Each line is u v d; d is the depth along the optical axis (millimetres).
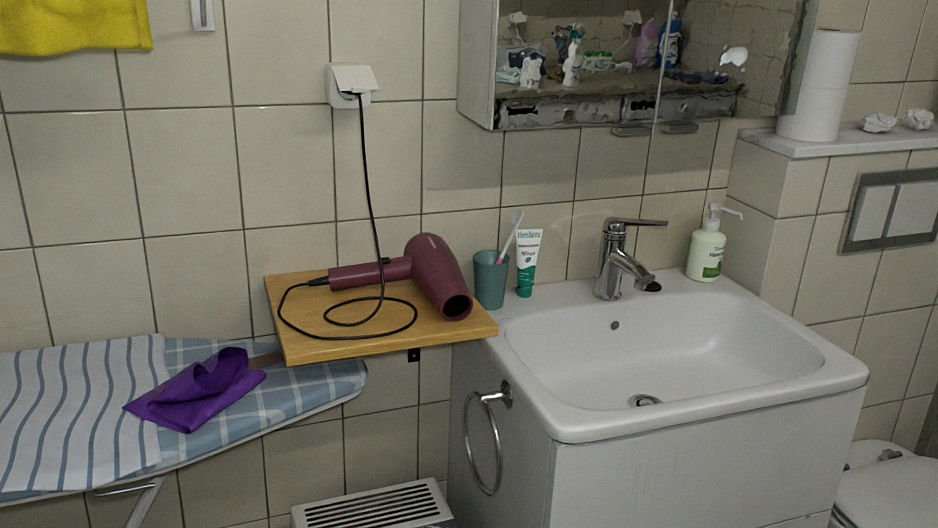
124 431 984
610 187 1450
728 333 1473
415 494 1421
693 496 1192
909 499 1519
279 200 1237
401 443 1519
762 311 1408
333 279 1208
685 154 1481
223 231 1227
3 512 1286
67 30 824
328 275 1208
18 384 1076
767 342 1393
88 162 1116
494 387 1262
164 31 1083
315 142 1220
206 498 1412
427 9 1198
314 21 1147
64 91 1070
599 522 1140
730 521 1250
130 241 1181
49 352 1154
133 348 1177
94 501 1336
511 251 1430
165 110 1125
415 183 1308
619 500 1136
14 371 1107
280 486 1459
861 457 1720
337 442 1465
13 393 1056
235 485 1423
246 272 1267
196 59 1112
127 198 1155
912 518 1469
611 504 1134
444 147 1300
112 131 1111
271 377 1115
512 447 1212
